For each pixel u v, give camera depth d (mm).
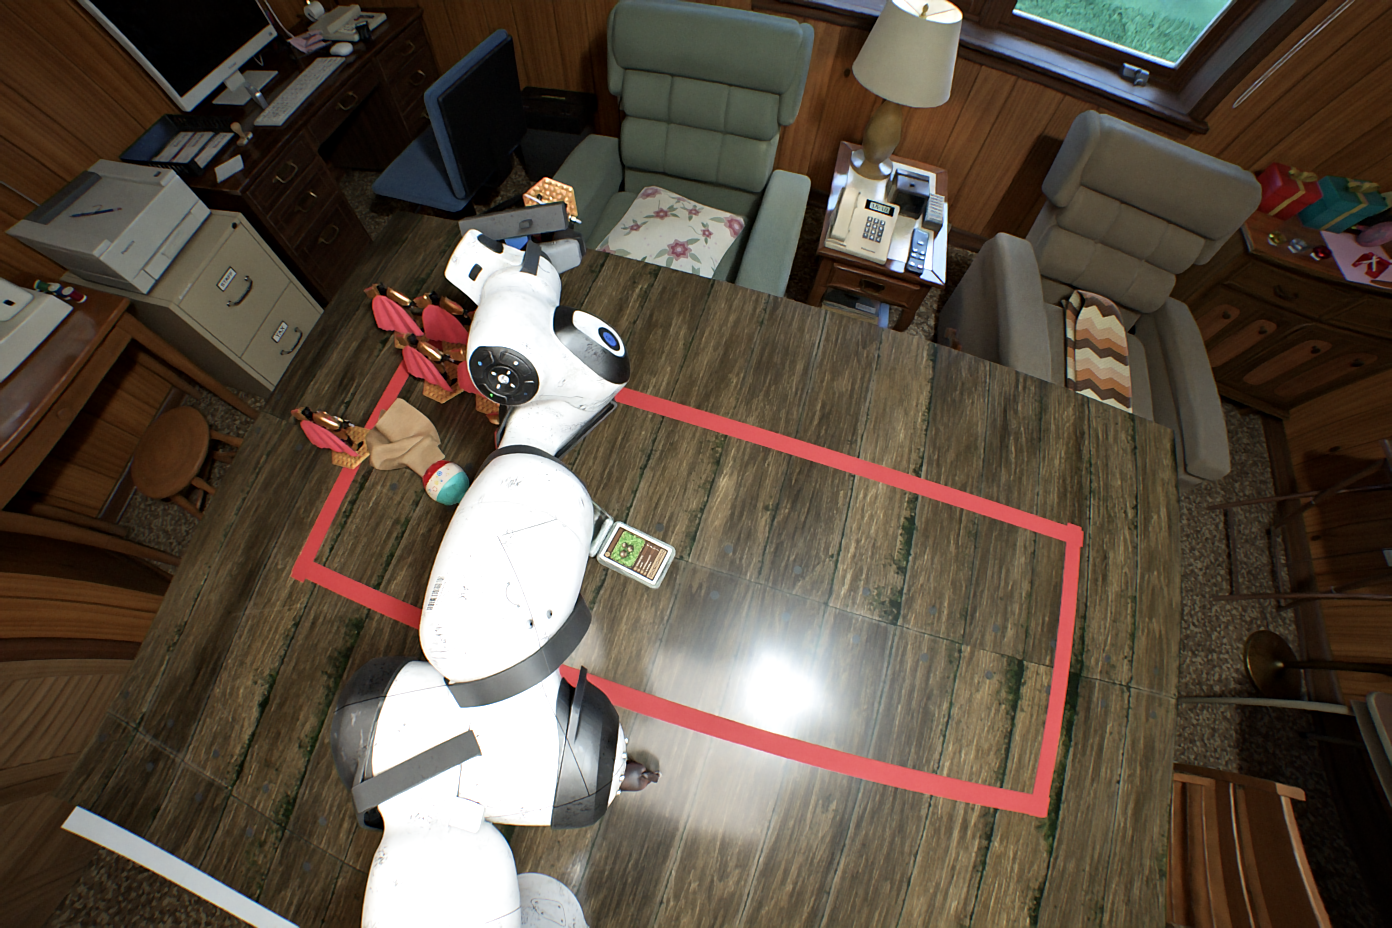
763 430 918
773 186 1555
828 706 753
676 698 754
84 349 1144
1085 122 1233
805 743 733
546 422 587
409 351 832
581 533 395
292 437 892
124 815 637
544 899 602
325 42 1716
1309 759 1476
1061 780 706
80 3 1170
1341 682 1494
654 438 908
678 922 636
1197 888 989
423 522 842
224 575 791
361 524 836
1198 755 1486
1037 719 744
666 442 906
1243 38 1242
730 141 1534
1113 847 663
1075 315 1531
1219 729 1518
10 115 1192
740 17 1253
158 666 725
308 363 952
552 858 664
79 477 1538
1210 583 1727
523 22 1846
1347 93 1251
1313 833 1392
